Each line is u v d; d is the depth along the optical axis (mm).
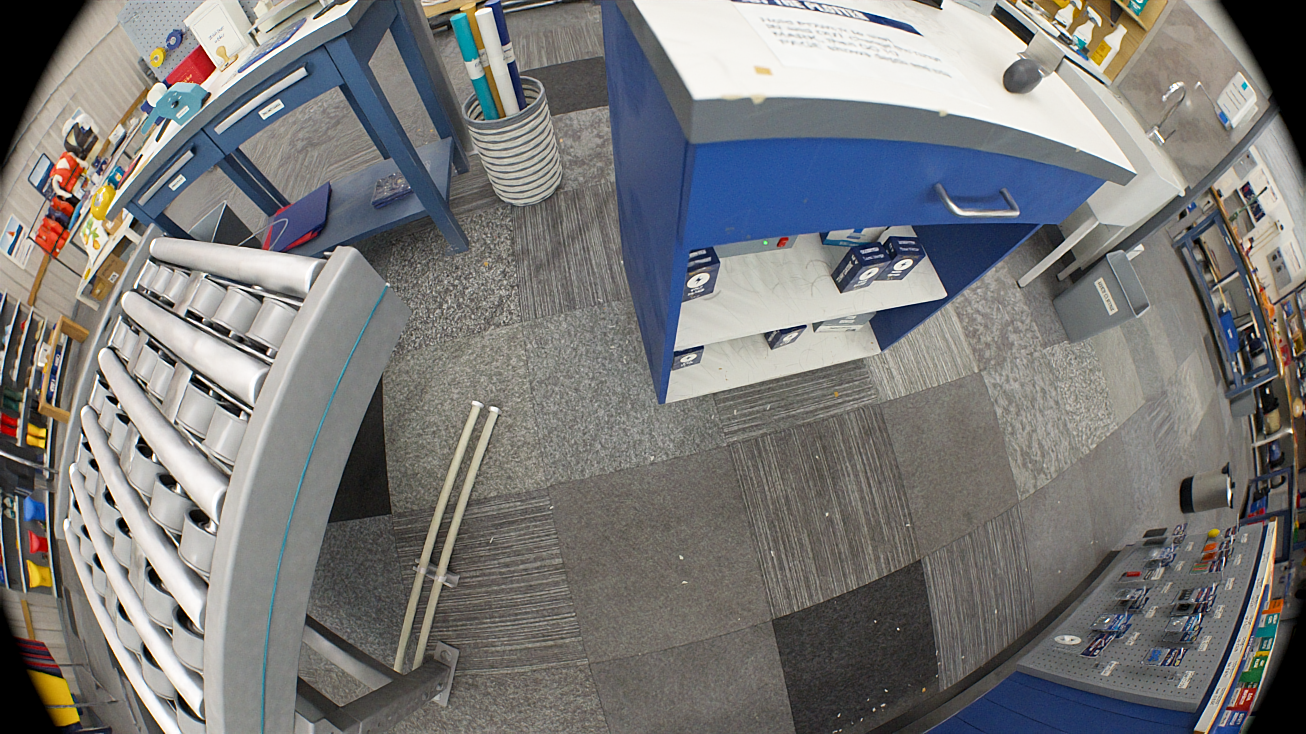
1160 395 1152
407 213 1080
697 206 313
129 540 250
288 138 1577
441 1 1541
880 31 236
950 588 954
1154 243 1571
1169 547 532
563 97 1519
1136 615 480
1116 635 475
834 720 848
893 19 253
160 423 315
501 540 1003
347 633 890
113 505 271
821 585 974
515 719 850
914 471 1064
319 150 1499
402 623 917
